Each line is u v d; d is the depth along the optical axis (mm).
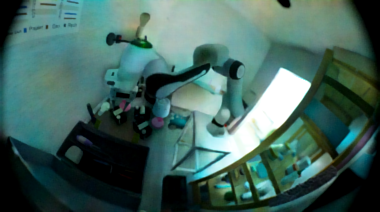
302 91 1443
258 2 564
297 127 738
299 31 443
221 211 394
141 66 246
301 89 1480
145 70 272
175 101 2157
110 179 193
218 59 363
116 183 195
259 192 291
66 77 159
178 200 734
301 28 375
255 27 1197
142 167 295
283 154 399
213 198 574
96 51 291
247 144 2126
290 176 191
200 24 1247
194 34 1354
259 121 2910
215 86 1985
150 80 243
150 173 333
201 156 1432
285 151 387
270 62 1420
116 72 258
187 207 525
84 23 137
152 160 390
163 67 272
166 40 1386
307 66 627
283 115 2010
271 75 1387
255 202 239
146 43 219
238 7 932
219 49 347
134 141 371
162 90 259
